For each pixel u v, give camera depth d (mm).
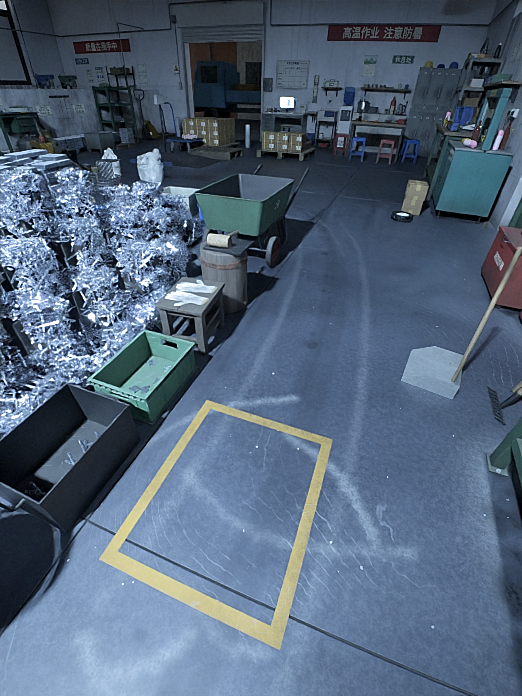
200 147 7122
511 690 763
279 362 1725
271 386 1584
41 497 1118
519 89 3853
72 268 1720
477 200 3606
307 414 1453
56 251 1746
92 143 7128
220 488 1172
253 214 2250
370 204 4262
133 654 808
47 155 3908
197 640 836
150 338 1645
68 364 1451
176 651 817
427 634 854
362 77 7876
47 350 1491
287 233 3283
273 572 967
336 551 1017
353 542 1039
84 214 1843
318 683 776
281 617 880
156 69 9378
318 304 2203
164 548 1010
